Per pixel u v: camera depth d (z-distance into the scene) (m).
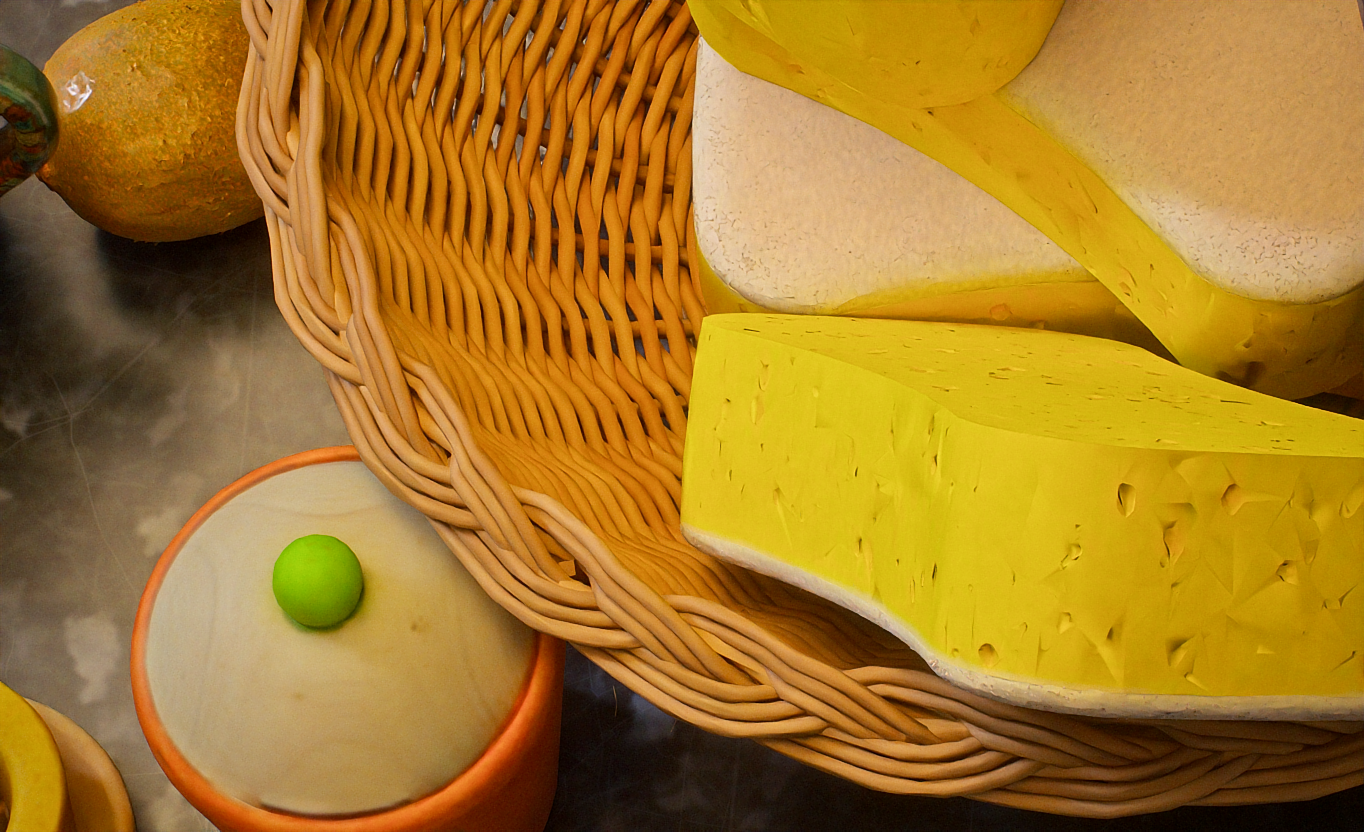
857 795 0.720
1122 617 0.556
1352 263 0.644
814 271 0.695
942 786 0.619
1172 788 0.615
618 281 0.742
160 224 0.759
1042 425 0.569
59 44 0.809
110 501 0.760
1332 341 0.658
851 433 0.621
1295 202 0.649
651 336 0.735
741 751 0.726
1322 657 0.567
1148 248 0.660
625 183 0.751
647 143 0.759
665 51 0.766
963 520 0.565
